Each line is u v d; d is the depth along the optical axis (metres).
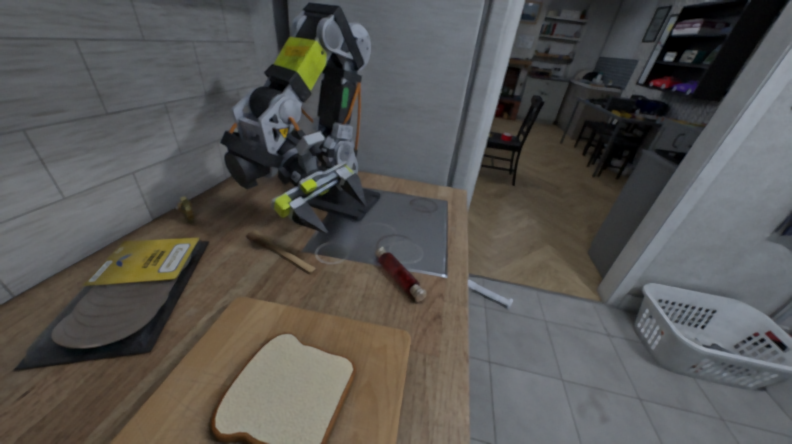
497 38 0.702
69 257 0.433
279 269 0.476
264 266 0.478
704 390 1.339
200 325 0.376
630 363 1.419
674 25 3.408
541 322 1.578
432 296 0.460
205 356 0.321
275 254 0.506
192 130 0.597
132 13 0.453
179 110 0.561
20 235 0.377
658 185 1.614
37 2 0.353
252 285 0.442
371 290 0.458
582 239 2.349
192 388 0.293
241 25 0.672
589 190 3.248
